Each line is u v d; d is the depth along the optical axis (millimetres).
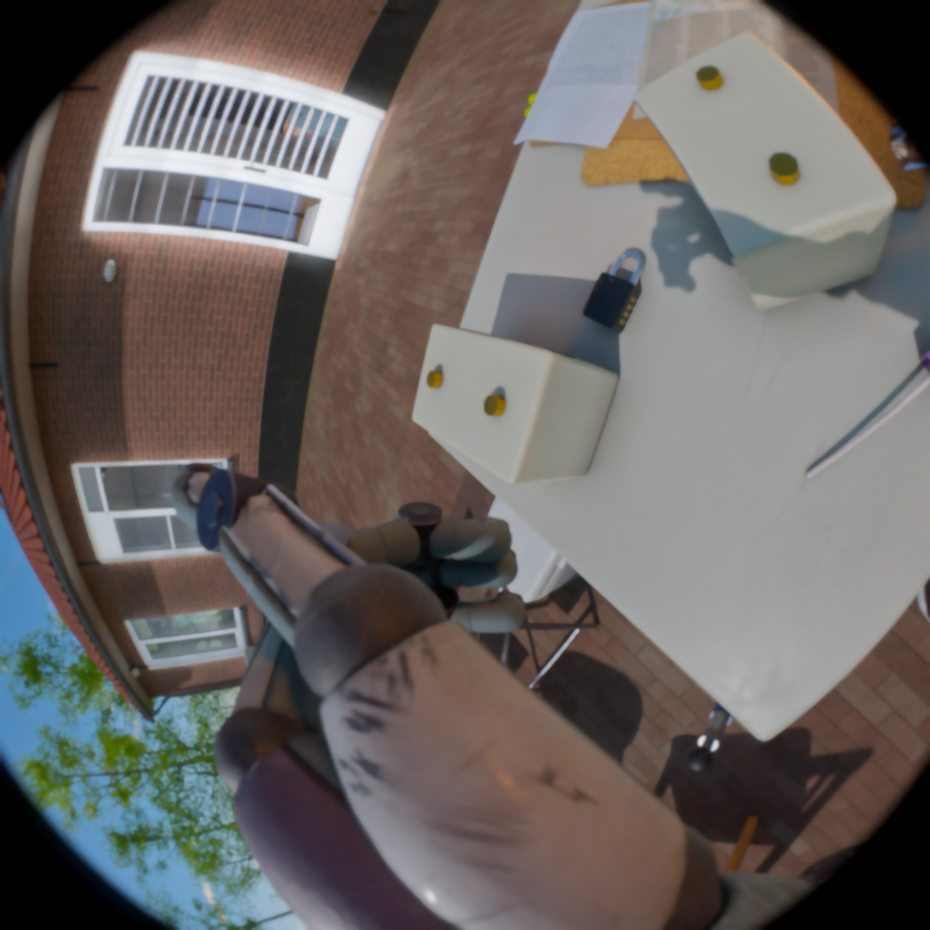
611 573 332
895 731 327
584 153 313
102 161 1287
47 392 1870
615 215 300
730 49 91
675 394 278
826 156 82
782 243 122
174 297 2348
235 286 2649
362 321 2520
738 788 641
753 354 222
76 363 1983
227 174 2047
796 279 154
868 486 155
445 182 1700
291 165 2335
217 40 1169
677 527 280
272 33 1368
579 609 1178
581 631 1168
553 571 899
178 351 2612
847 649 154
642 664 977
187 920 8212
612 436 330
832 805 387
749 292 182
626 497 320
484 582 114
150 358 2463
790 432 203
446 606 116
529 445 273
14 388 1461
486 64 1361
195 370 2805
